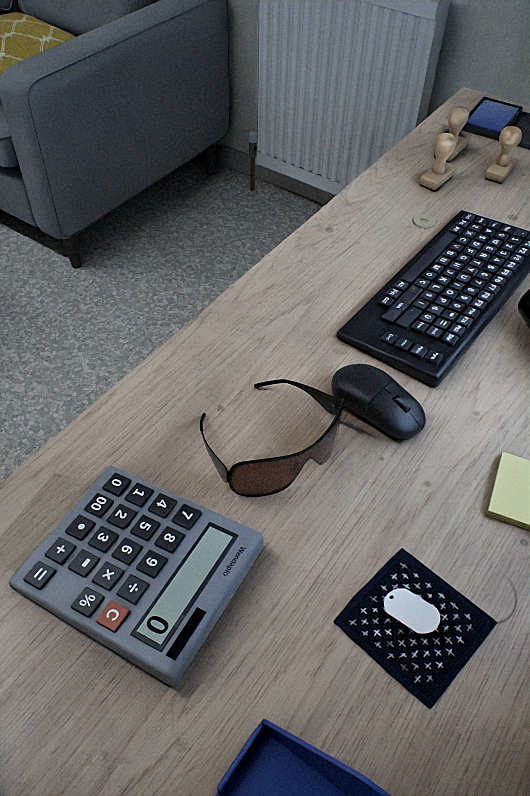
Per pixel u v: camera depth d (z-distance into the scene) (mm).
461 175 1047
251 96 2197
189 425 711
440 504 653
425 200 1000
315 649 558
